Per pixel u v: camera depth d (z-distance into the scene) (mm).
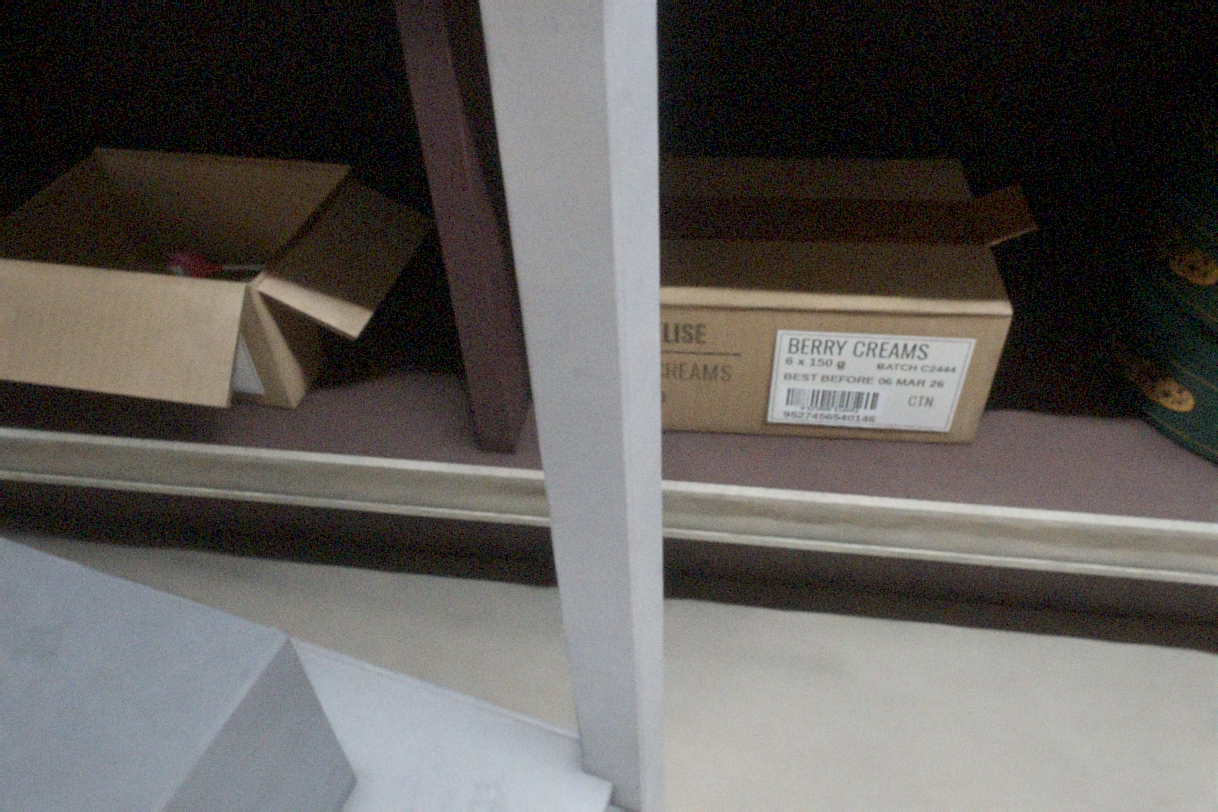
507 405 509
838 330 477
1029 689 538
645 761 336
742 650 567
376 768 361
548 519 531
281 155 829
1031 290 628
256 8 740
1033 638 563
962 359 479
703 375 508
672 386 516
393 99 776
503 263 481
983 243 498
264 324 527
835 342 481
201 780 264
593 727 328
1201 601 550
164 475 564
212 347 507
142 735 265
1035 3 651
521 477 509
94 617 297
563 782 353
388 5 723
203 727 266
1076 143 713
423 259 693
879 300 468
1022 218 496
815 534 510
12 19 779
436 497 539
